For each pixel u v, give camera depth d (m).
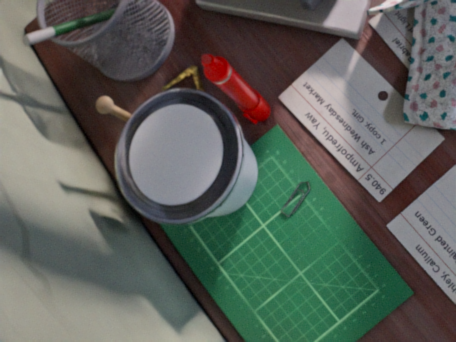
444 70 0.479
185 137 0.396
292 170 0.483
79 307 0.301
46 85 0.480
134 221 0.470
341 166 0.486
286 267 0.471
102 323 0.313
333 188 0.484
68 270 0.317
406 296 0.470
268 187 0.481
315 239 0.475
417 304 0.471
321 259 0.473
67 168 0.412
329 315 0.467
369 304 0.468
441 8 0.490
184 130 0.396
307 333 0.464
